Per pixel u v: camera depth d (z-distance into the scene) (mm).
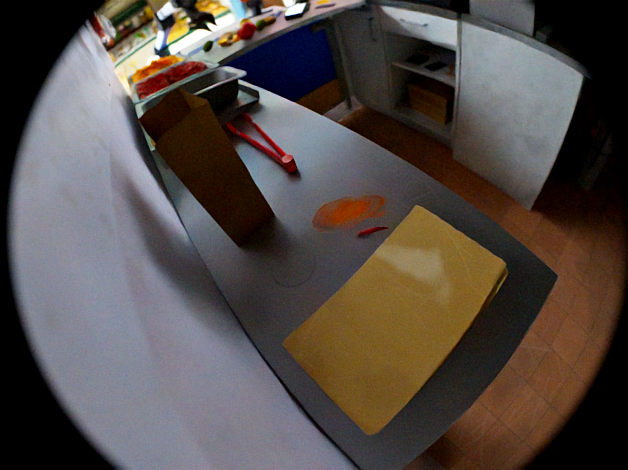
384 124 1806
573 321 859
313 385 269
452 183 1432
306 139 478
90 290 77
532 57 674
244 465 100
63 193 90
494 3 650
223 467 87
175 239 337
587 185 1121
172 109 313
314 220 380
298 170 440
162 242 274
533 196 1138
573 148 1340
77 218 94
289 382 275
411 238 302
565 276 983
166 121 316
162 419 64
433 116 1547
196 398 122
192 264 333
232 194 334
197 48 1224
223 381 168
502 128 1065
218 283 363
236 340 269
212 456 89
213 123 259
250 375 222
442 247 287
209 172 293
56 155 95
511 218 1232
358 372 240
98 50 497
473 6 741
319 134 478
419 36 1083
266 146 495
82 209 103
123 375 64
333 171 422
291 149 473
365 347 252
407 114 1641
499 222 1241
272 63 1386
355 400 226
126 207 228
